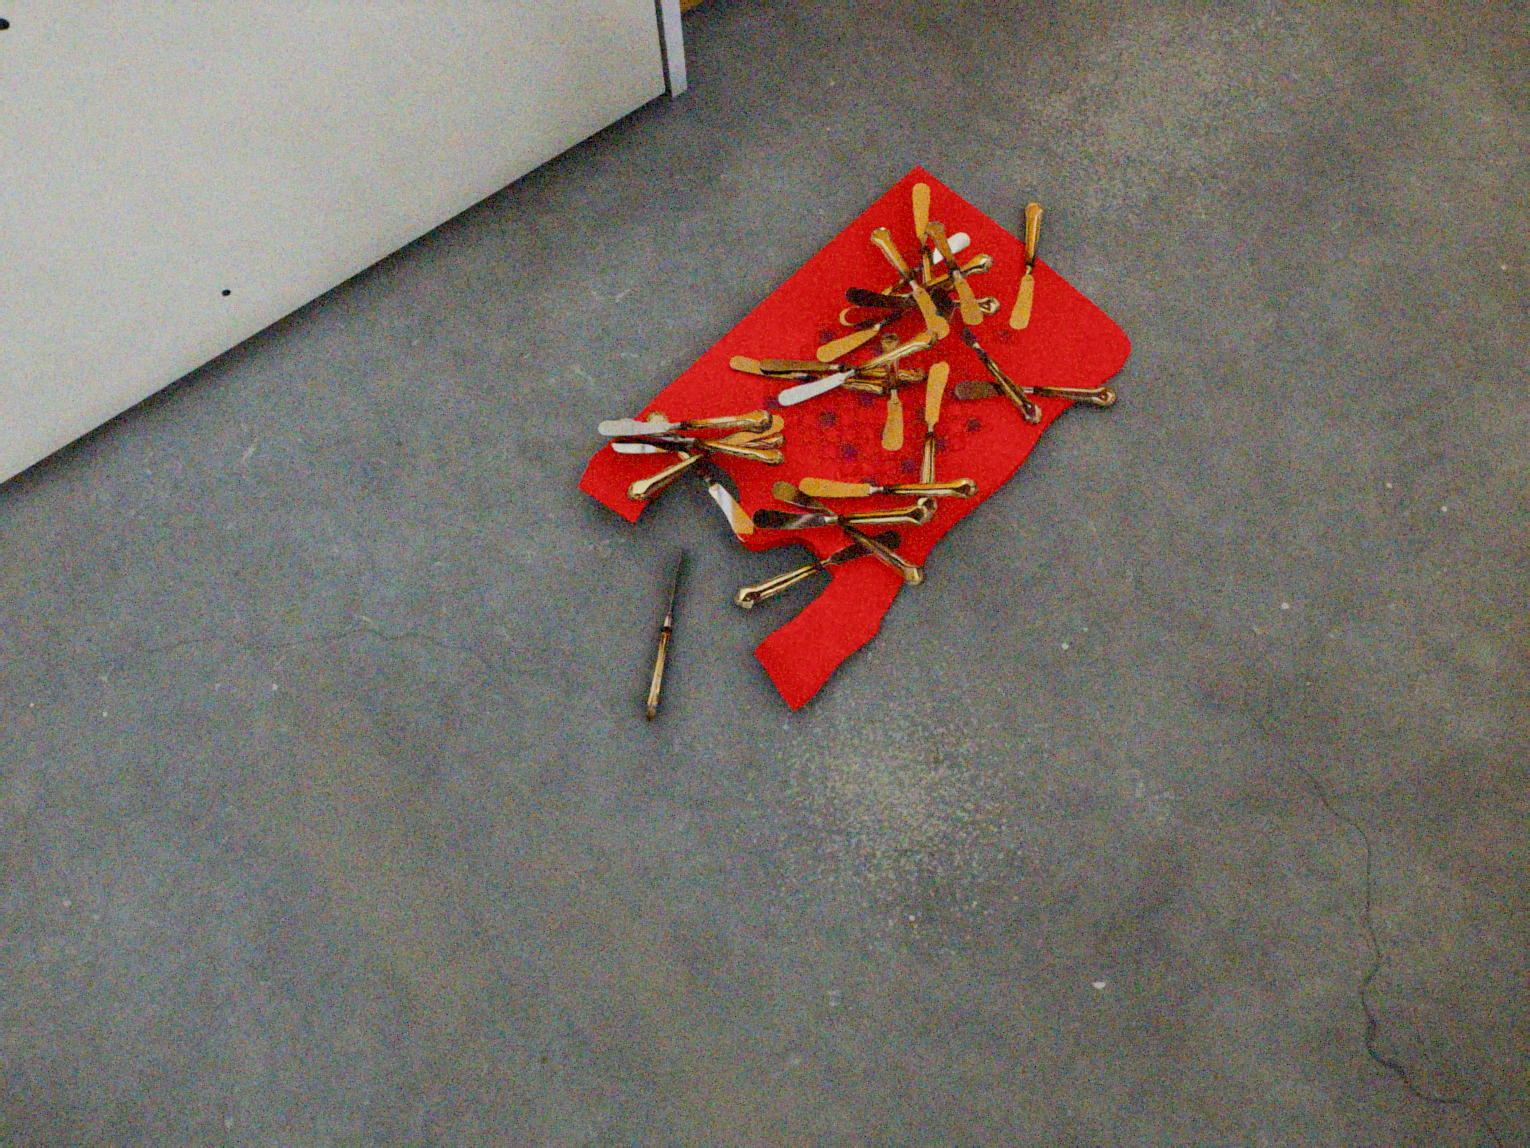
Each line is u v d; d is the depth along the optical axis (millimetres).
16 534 889
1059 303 956
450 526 890
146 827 806
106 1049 753
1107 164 1015
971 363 924
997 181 1009
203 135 758
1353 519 888
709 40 1071
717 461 909
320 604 867
